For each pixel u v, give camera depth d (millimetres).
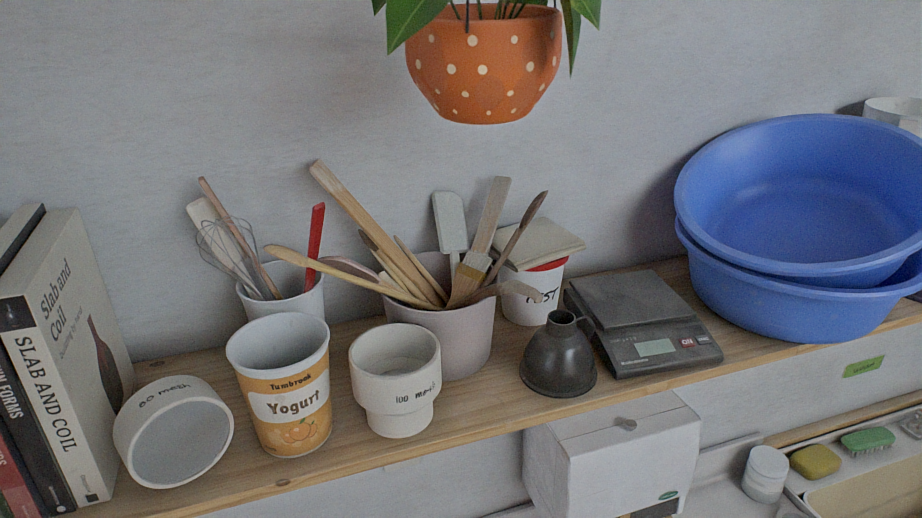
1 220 744
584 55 904
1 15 657
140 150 761
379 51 804
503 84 519
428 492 1208
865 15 1045
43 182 741
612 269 1109
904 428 1592
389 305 800
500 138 919
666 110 996
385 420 730
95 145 742
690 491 1461
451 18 617
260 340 733
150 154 767
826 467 1453
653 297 933
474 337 812
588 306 915
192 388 670
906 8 1068
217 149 791
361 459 712
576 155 976
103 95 722
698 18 940
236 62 753
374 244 849
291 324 742
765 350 887
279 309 768
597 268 1096
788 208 1031
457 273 873
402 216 922
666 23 926
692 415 1105
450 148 899
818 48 1043
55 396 592
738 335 921
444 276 928
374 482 1147
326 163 847
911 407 1637
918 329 1540
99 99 722
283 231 870
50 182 744
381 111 840
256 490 677
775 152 1043
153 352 885
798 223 1000
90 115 726
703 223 1026
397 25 479
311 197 861
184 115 760
